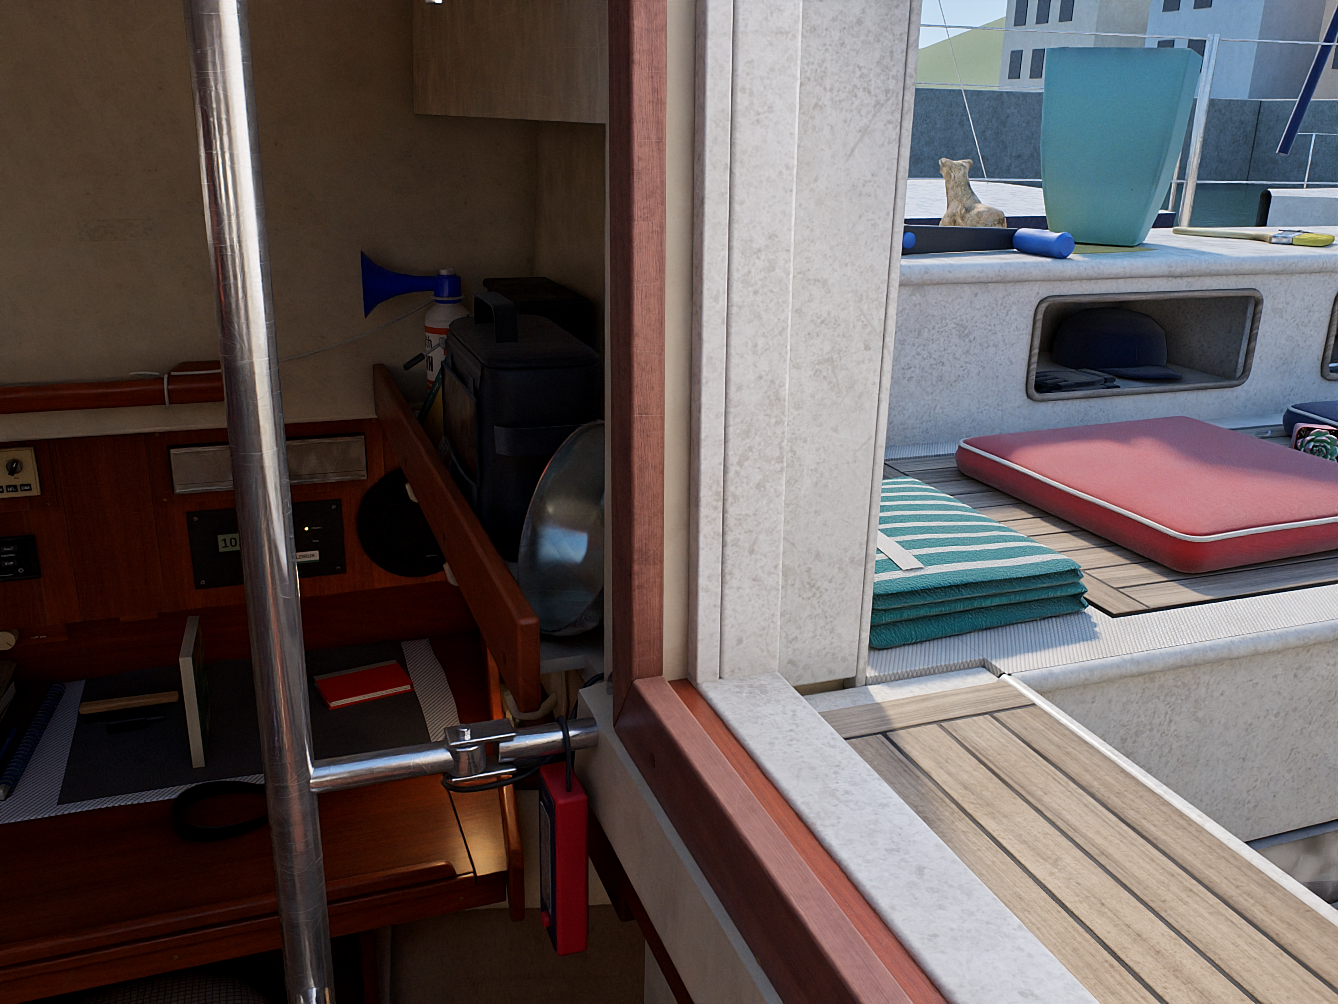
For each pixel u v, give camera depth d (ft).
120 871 5.362
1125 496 4.045
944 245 5.289
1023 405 5.395
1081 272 5.231
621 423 2.367
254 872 5.378
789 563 2.856
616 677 2.575
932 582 3.233
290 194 5.034
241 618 7.343
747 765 2.220
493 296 3.811
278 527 2.266
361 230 5.213
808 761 2.214
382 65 4.904
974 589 3.296
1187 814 2.484
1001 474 4.527
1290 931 2.120
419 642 7.718
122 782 6.044
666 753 2.285
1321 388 6.033
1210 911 2.169
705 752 2.193
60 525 5.945
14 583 5.954
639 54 2.117
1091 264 5.243
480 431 3.665
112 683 7.070
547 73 2.907
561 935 2.767
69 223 4.795
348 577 6.567
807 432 2.758
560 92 2.810
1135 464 4.383
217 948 5.090
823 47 2.477
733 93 2.185
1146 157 5.508
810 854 1.956
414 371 5.630
